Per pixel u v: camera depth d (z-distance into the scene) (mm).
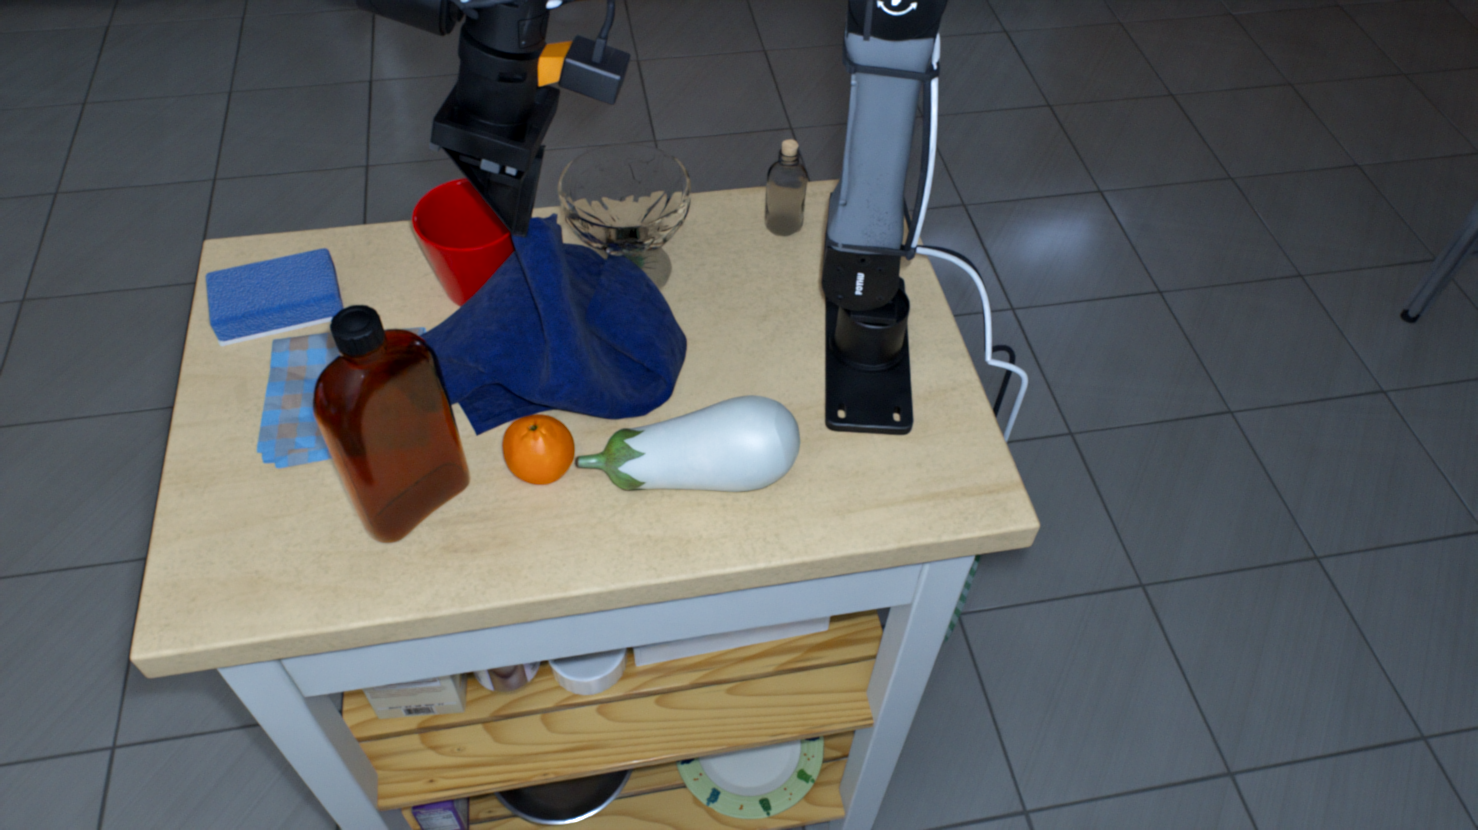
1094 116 2738
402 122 2625
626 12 2960
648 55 2836
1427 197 2582
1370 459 2081
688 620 955
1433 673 1804
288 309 971
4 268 2272
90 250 2314
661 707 1228
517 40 750
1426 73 2910
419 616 817
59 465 1968
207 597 819
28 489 1933
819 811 1468
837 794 1483
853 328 939
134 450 1994
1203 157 2650
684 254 1072
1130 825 1629
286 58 2772
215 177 2478
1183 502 2003
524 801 1440
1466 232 2138
